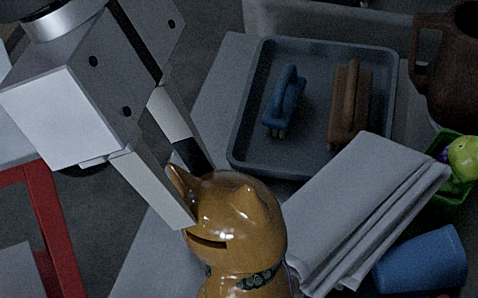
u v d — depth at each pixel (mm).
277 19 1407
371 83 1158
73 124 452
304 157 1110
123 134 458
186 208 532
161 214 536
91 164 471
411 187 971
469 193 1065
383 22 1352
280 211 549
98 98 445
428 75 1096
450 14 1041
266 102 1185
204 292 592
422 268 927
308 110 1172
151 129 2433
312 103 1182
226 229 532
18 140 1293
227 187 540
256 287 568
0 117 1329
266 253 543
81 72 437
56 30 464
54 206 1372
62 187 2287
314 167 1098
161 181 513
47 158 472
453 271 927
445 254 928
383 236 947
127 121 464
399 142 1129
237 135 1107
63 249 1453
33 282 1687
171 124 562
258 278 567
